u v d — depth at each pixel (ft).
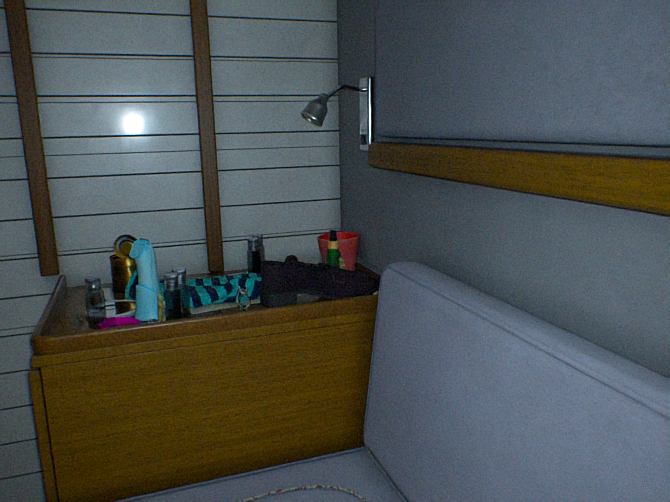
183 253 4.842
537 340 2.357
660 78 1.816
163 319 3.600
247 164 4.876
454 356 2.830
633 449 1.843
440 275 3.368
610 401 1.948
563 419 2.125
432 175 3.219
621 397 1.917
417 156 3.347
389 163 3.721
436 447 2.974
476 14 2.714
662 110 1.821
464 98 2.882
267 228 5.047
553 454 2.170
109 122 4.449
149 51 4.446
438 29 3.055
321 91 4.969
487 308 2.747
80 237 4.542
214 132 4.670
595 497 1.980
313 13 4.814
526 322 2.533
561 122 2.252
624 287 2.216
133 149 4.546
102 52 4.337
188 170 4.721
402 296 3.408
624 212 2.183
